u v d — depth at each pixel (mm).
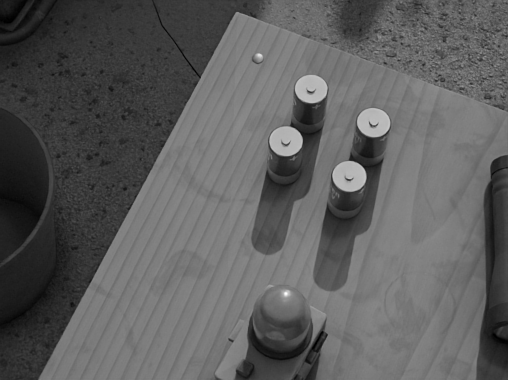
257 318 926
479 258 1099
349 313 1073
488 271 1093
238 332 979
